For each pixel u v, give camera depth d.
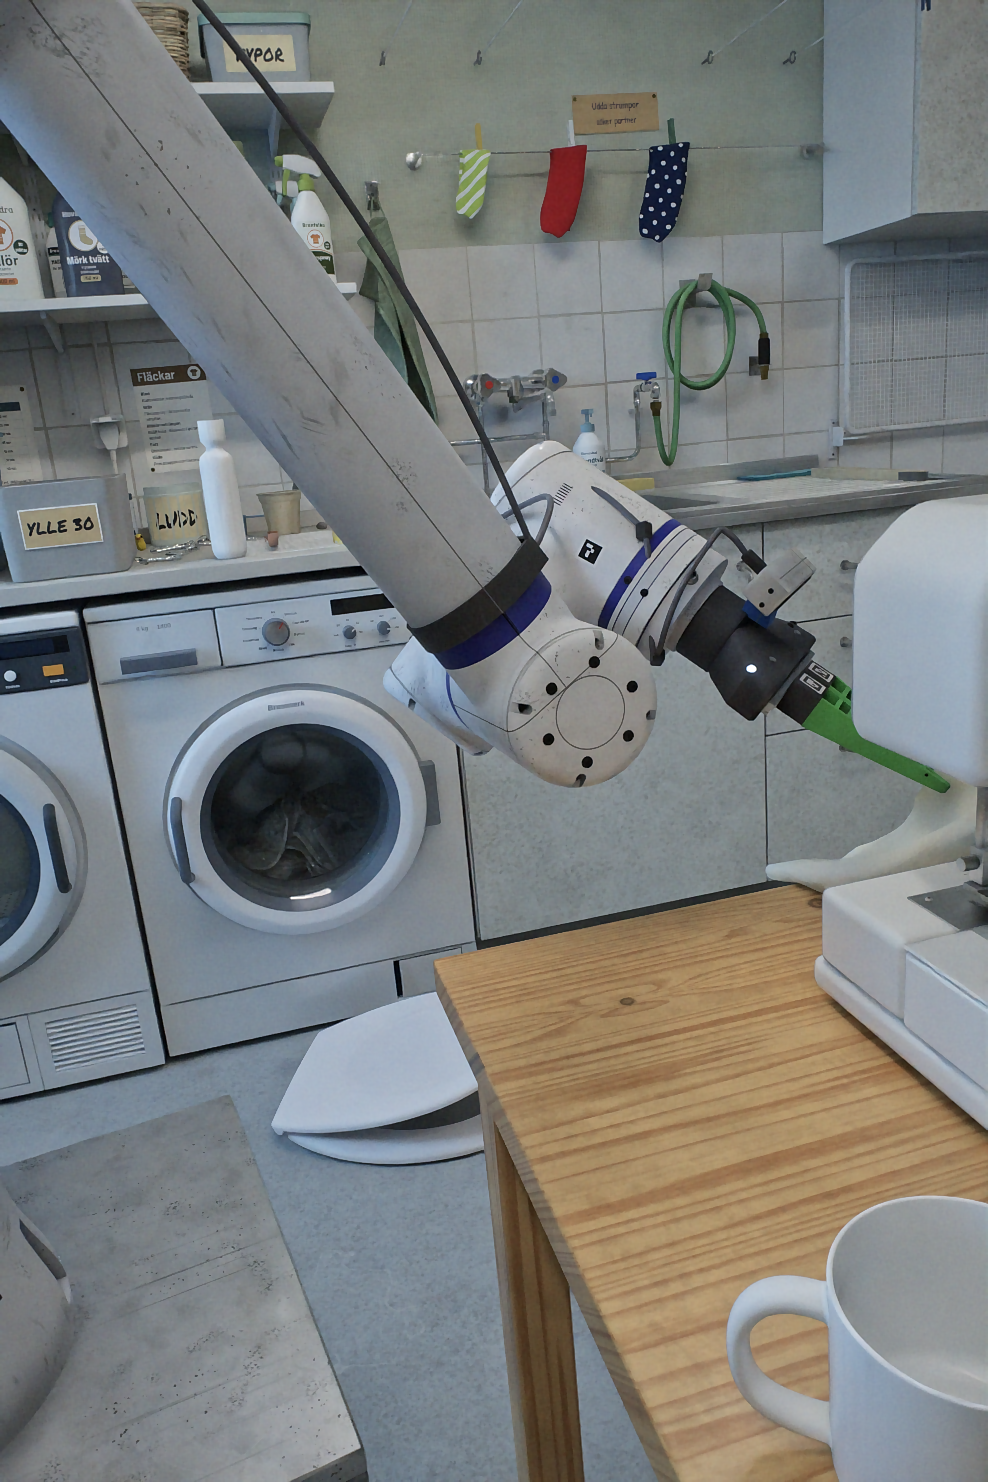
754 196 2.451
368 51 2.162
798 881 0.769
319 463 0.582
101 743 1.765
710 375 2.529
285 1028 2.006
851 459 2.684
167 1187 0.733
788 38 2.382
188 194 0.518
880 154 2.274
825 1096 0.545
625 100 2.317
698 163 2.397
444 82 2.214
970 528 0.484
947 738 0.488
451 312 2.332
